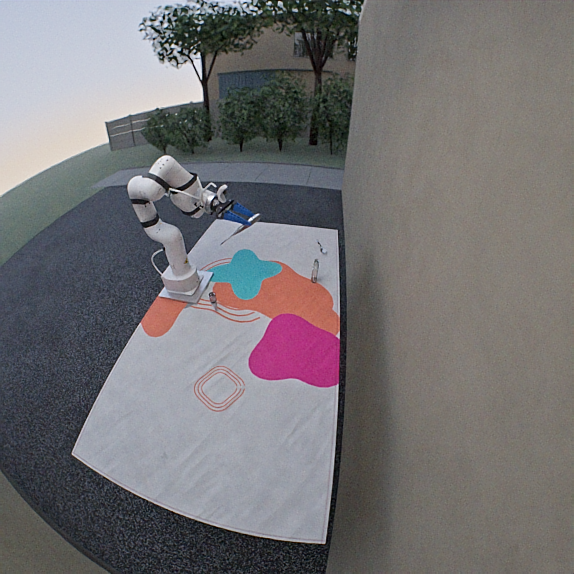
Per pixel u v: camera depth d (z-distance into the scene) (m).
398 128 0.855
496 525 0.119
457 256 0.426
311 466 0.482
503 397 0.224
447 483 0.262
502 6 0.122
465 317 0.371
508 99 0.216
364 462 0.704
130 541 0.551
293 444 0.529
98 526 0.551
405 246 0.756
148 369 0.662
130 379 0.624
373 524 0.434
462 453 0.264
